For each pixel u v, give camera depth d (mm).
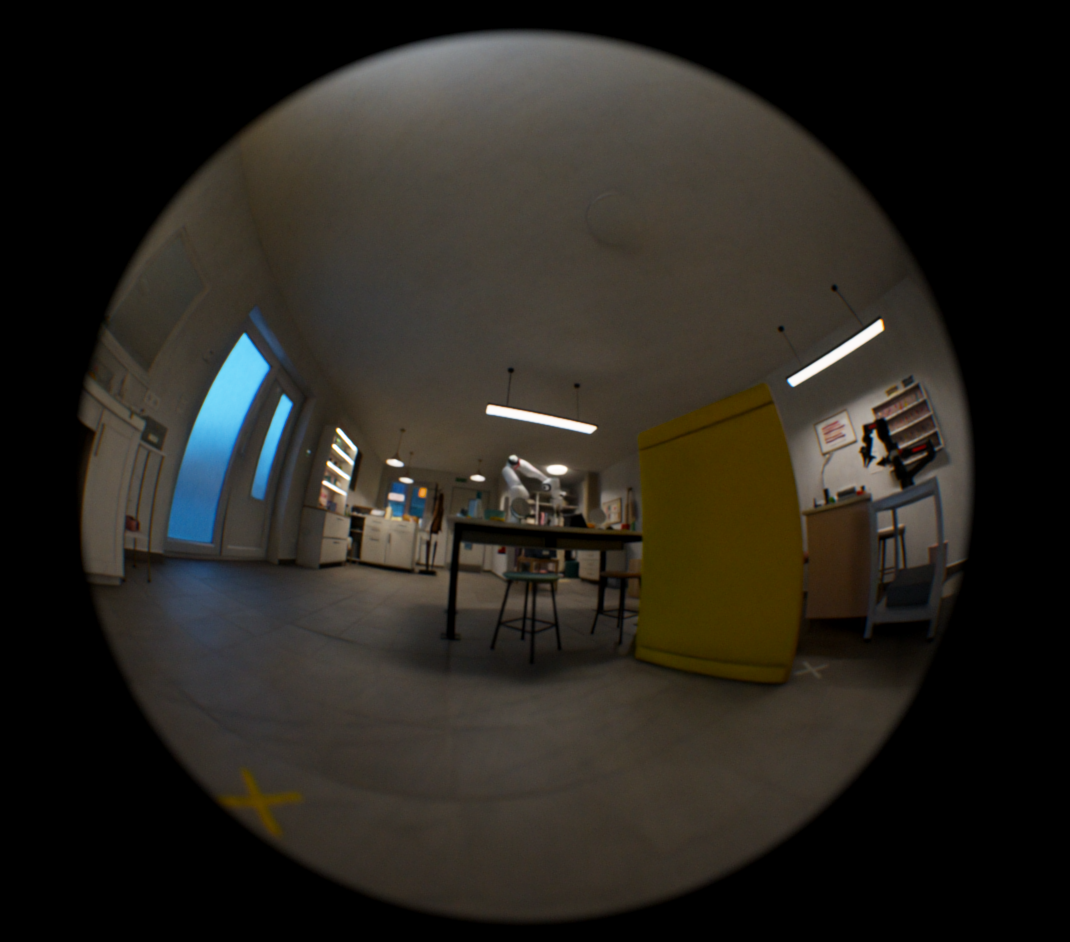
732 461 907
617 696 715
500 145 582
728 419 958
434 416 3827
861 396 850
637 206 870
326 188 574
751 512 789
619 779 285
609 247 1253
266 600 975
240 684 263
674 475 1174
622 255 1295
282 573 1724
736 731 315
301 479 2542
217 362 902
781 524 660
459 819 168
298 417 2488
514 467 2460
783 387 1804
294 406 2352
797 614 495
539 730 531
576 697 737
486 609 2224
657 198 795
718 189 549
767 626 585
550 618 2027
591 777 309
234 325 902
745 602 707
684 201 745
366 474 5040
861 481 911
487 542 1886
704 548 947
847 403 1029
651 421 3512
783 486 679
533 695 759
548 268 1498
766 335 1527
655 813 146
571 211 1027
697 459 1071
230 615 575
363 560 3895
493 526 1606
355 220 922
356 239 1081
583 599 2994
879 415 666
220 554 1197
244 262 661
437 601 2296
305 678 496
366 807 128
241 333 1054
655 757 337
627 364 2450
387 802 164
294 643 687
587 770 337
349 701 486
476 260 1441
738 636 676
